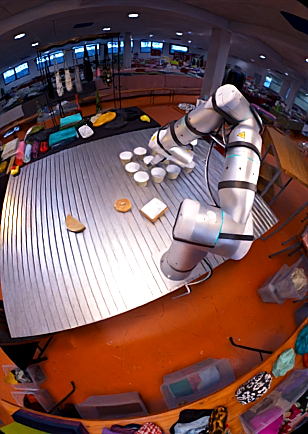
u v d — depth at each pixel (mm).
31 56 4793
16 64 5069
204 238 359
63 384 762
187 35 4301
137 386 855
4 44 1009
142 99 4117
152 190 971
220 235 348
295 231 1779
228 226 349
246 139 348
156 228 834
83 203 916
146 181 950
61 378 802
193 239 369
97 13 1405
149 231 826
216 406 326
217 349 1056
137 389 834
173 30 3612
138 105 3774
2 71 4695
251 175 346
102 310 600
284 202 2083
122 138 1304
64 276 668
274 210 1974
